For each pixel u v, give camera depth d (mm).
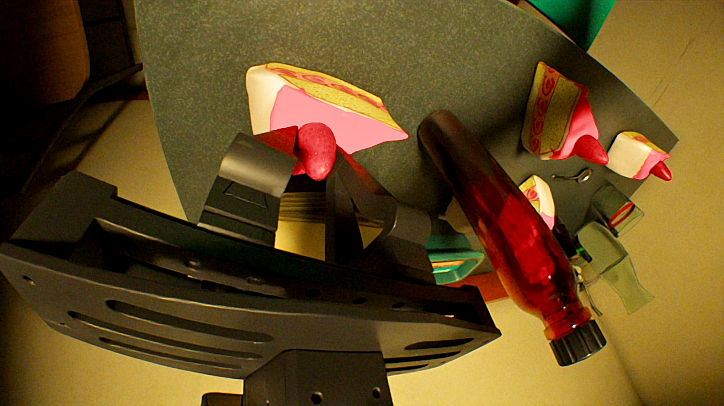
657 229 398
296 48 161
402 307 78
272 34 151
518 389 371
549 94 187
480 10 156
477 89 207
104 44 680
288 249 265
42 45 330
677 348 295
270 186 68
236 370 61
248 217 59
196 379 294
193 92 165
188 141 193
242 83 171
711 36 222
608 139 285
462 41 173
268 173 67
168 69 148
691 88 297
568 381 384
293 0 137
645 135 295
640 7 367
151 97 158
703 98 274
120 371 257
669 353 310
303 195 260
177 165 207
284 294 61
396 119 219
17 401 142
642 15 369
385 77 189
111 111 724
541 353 433
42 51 339
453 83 200
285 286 58
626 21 417
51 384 190
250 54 157
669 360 305
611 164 304
